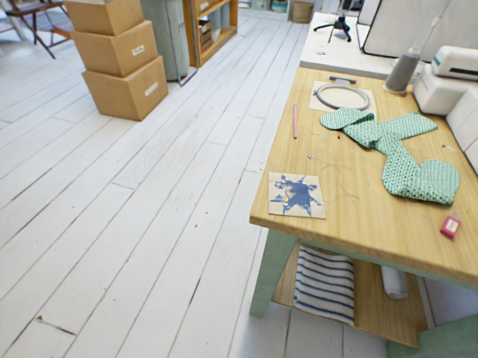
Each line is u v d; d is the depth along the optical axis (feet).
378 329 2.433
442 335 2.108
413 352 2.410
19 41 9.048
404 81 2.133
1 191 4.201
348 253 1.489
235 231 3.872
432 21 2.530
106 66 5.058
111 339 2.805
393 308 2.577
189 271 3.394
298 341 2.880
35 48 8.658
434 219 1.245
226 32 10.052
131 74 5.270
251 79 7.748
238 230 3.888
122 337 2.824
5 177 4.425
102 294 3.135
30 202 4.072
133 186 4.422
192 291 3.212
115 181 4.485
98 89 5.406
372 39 2.776
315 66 2.686
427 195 1.287
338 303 2.503
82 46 4.901
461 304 2.427
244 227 3.932
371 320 2.487
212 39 9.132
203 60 8.302
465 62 1.752
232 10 10.352
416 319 2.514
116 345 2.768
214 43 9.058
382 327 2.447
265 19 12.869
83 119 5.795
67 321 2.909
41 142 5.143
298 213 1.222
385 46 2.791
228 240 3.756
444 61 1.789
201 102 6.606
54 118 5.788
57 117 5.799
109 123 5.734
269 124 6.025
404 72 2.086
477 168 1.478
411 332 2.429
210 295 3.188
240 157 5.114
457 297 2.494
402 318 2.514
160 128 5.692
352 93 2.174
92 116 5.899
